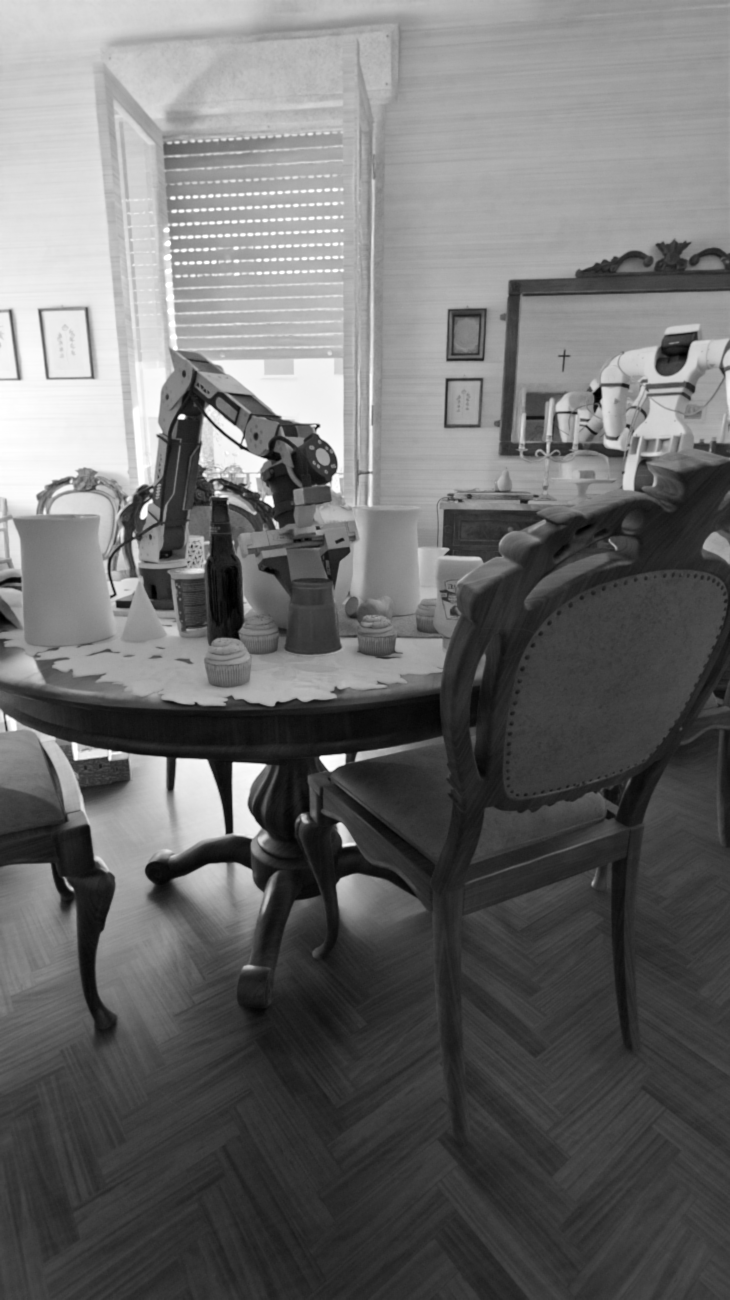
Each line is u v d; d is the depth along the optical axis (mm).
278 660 949
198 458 1179
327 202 3270
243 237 3364
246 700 785
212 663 822
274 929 1373
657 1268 882
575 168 2960
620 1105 1109
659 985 1371
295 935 1511
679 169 2912
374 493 3483
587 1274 875
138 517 1969
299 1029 1254
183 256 3426
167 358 3340
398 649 1013
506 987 1363
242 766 2380
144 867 1765
